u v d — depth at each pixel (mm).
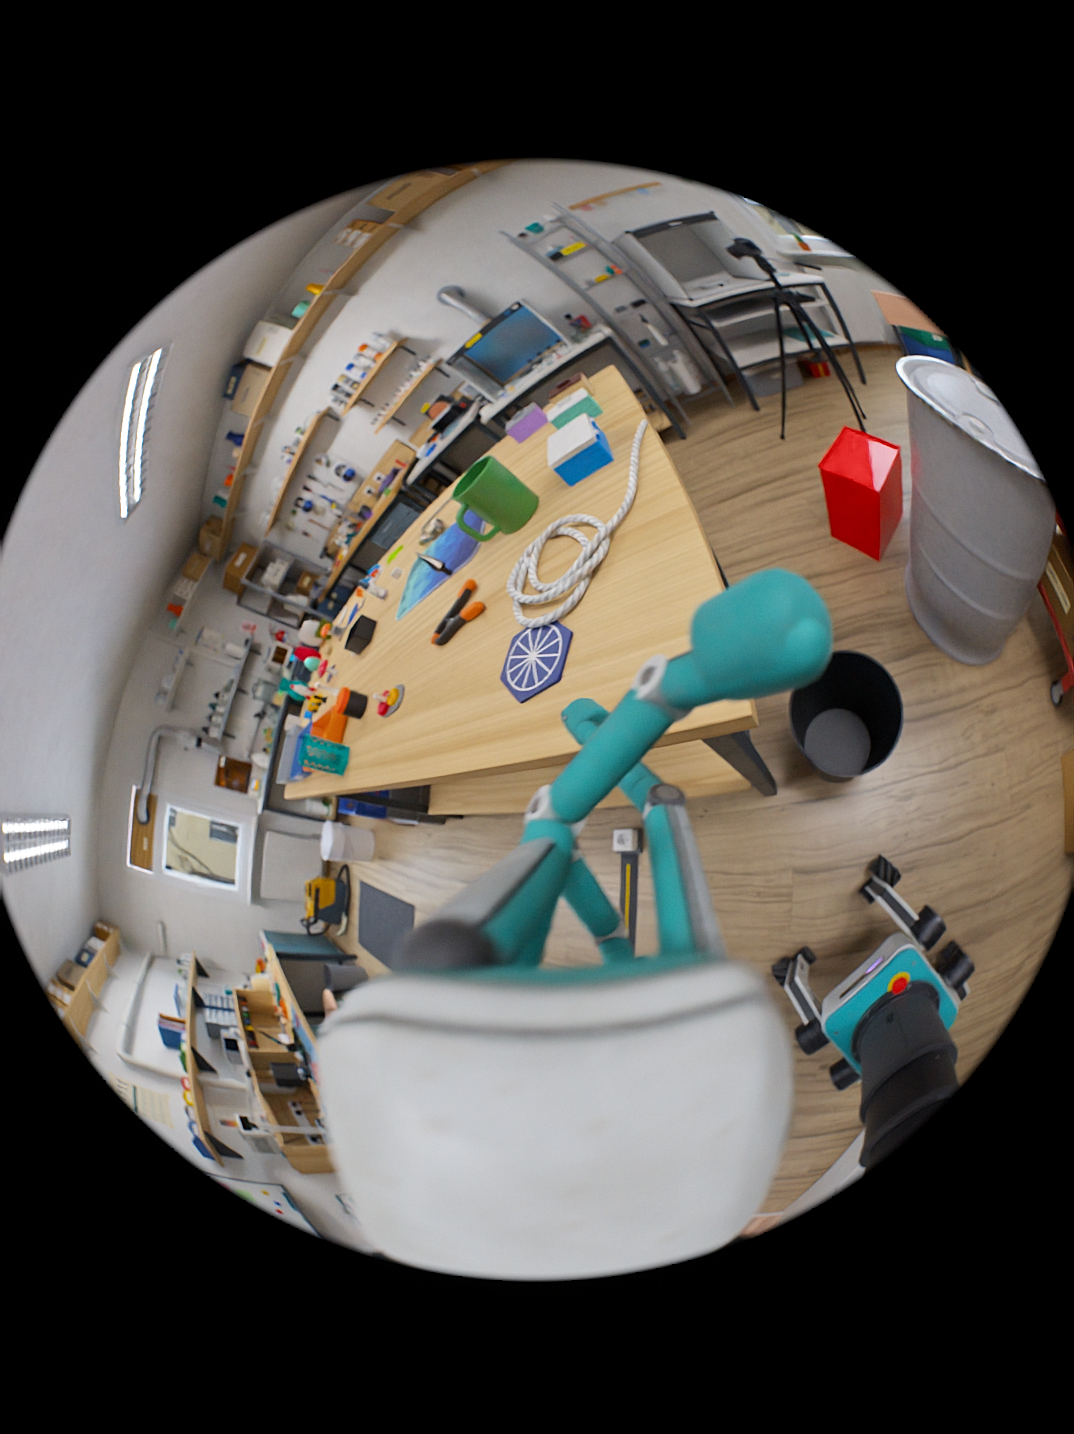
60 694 605
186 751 2191
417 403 1678
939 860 421
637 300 806
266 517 2285
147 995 720
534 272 760
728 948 786
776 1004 607
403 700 523
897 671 644
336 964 2153
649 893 1025
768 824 842
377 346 1170
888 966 267
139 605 1549
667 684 76
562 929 1191
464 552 539
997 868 232
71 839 695
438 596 557
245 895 2318
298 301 575
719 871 898
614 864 1146
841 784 718
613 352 1307
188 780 2158
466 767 360
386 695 532
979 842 321
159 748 1955
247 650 2694
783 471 1016
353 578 3445
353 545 2273
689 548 246
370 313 899
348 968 2030
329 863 3101
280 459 1853
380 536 2250
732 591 56
